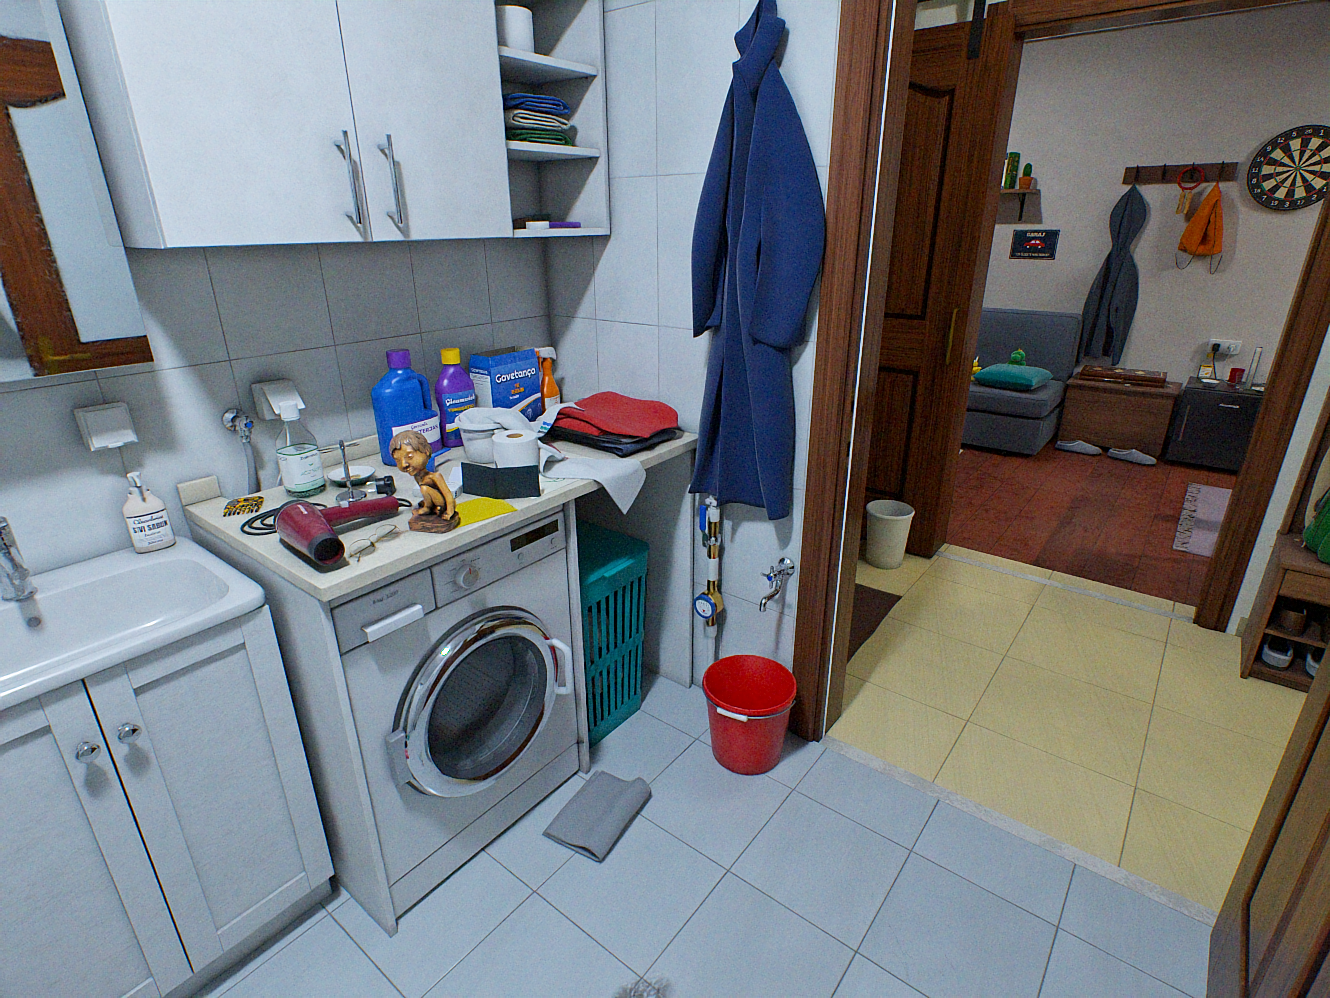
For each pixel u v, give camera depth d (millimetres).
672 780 1995
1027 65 4702
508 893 1665
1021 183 4762
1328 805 1023
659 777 2006
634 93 1864
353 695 1367
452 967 1502
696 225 1683
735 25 1641
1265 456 2437
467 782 1607
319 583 1228
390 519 1490
